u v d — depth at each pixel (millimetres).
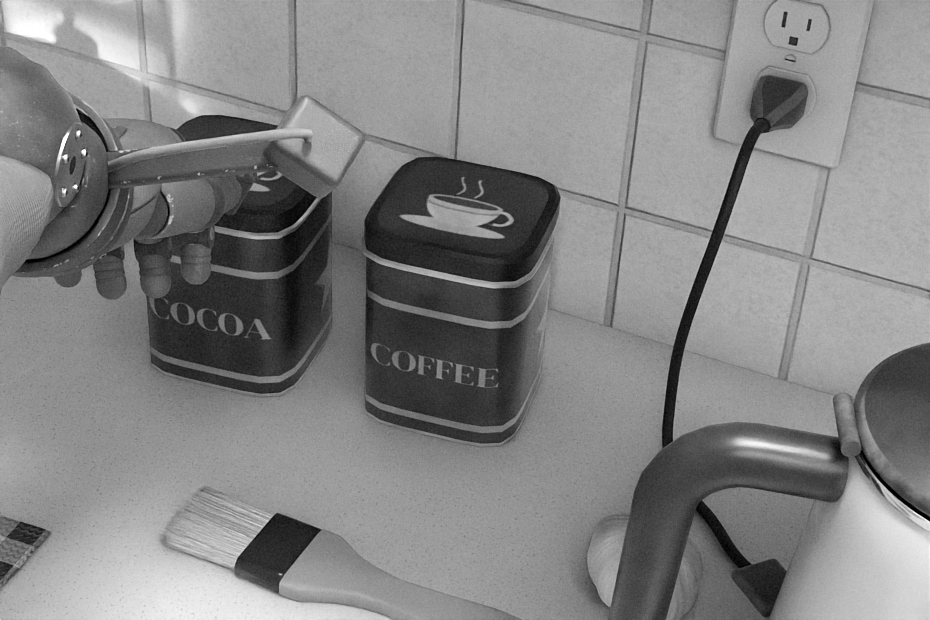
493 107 951
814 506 622
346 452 887
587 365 963
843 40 830
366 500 856
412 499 858
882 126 852
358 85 985
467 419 887
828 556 597
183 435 892
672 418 885
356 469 876
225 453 882
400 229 843
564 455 894
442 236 840
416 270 838
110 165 541
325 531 821
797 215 900
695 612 802
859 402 592
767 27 842
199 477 865
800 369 951
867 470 570
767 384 957
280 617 785
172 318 908
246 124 927
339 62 982
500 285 831
